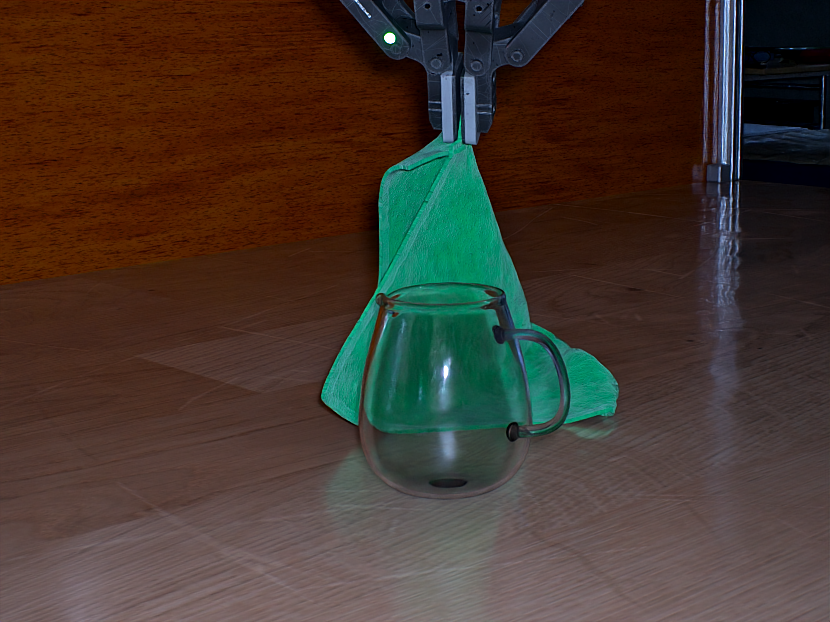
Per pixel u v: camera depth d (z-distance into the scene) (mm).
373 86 1305
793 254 1171
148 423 729
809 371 808
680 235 1271
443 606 504
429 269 721
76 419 738
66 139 1115
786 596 507
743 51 1616
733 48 1606
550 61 1448
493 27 673
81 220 1133
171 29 1163
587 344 880
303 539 569
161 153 1172
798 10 6647
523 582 524
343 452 678
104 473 653
